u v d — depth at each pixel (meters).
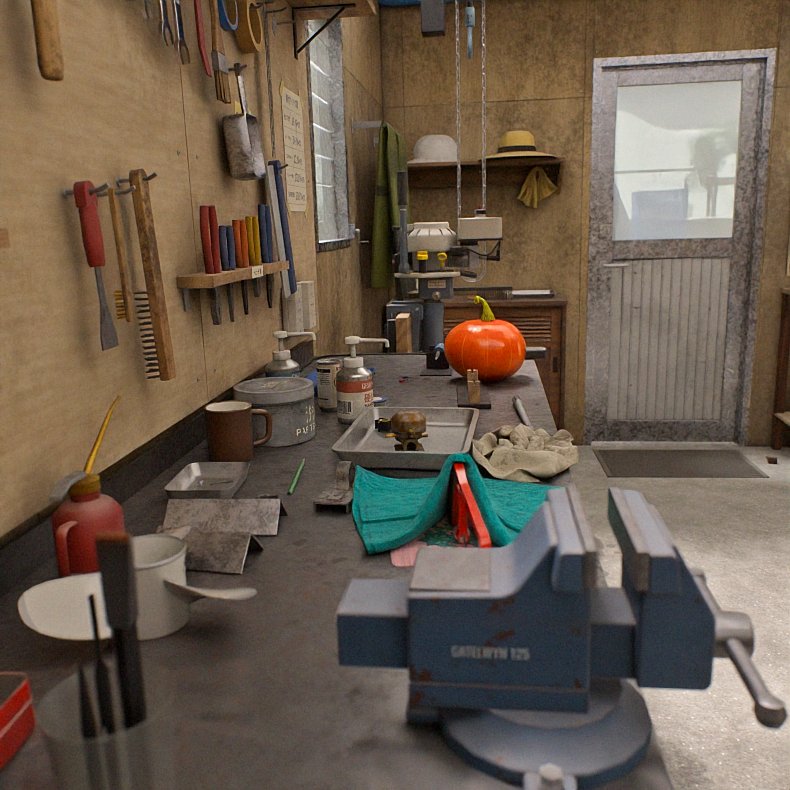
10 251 0.804
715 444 4.158
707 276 4.014
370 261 3.538
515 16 3.795
